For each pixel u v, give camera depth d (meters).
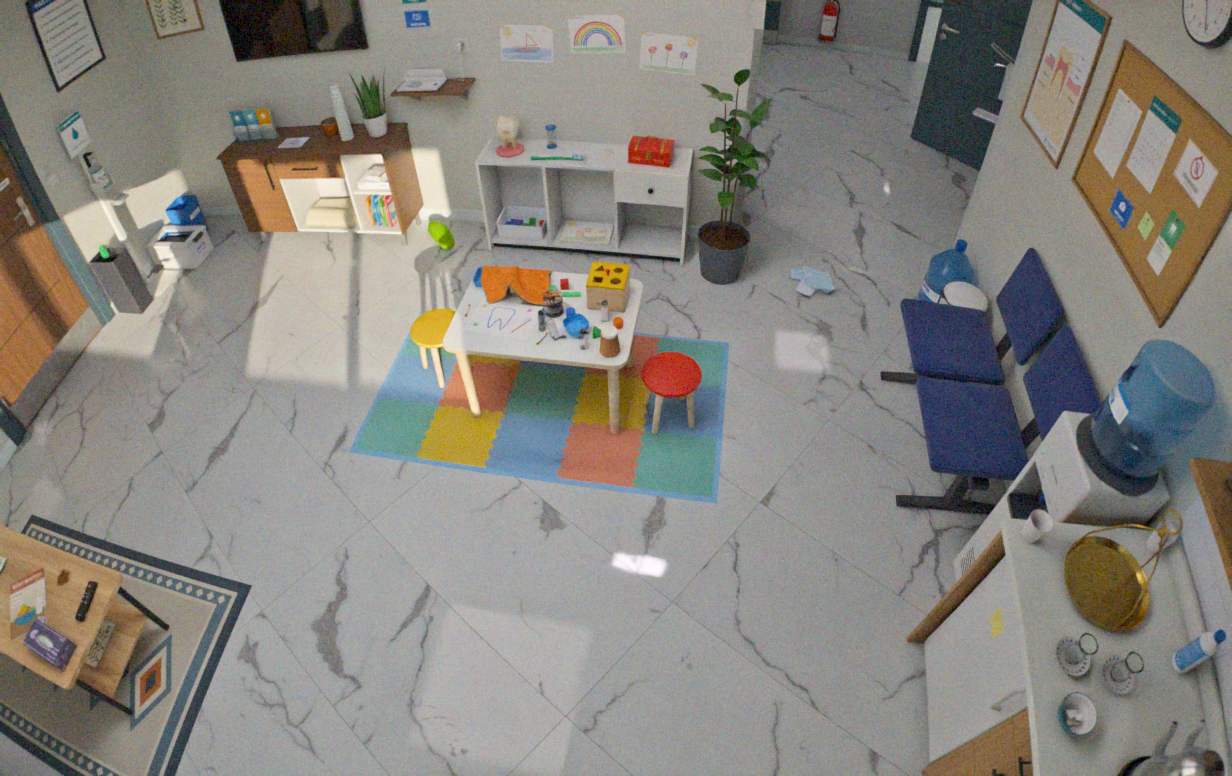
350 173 3.663
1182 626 1.431
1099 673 1.379
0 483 2.797
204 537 2.656
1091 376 2.190
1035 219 2.720
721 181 3.391
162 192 3.971
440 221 4.026
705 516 2.762
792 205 4.315
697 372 2.892
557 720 2.207
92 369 3.373
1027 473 2.049
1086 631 1.457
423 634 2.411
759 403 3.166
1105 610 1.489
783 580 2.562
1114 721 1.292
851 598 2.500
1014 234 2.948
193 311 3.688
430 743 2.137
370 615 2.455
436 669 2.321
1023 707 1.495
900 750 2.095
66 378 3.328
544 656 2.365
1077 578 1.558
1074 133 2.333
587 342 2.668
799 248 3.990
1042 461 1.932
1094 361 2.176
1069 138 2.372
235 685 2.227
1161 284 1.754
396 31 3.248
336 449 2.990
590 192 3.893
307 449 2.988
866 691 2.249
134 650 2.271
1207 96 1.446
